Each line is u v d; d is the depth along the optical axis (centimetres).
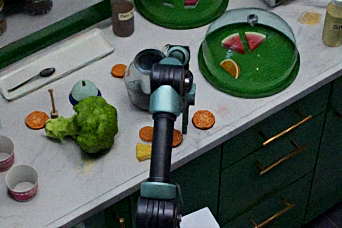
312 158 261.2
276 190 260.4
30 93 225.3
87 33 237.8
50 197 204.1
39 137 215.8
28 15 232.3
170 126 164.3
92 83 222.1
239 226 261.2
